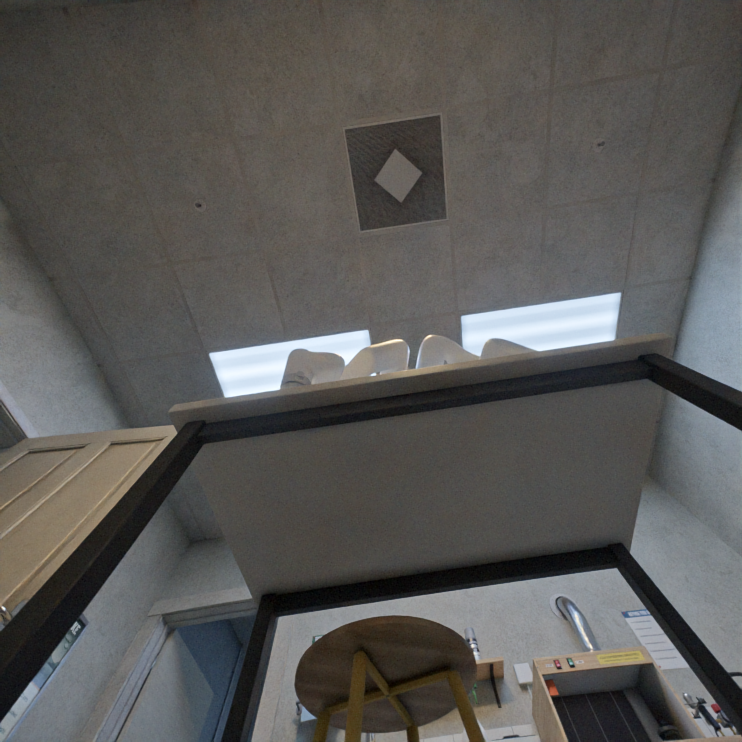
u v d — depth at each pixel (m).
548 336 2.687
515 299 2.551
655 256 2.488
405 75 1.993
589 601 2.381
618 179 2.275
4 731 1.781
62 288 2.338
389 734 1.925
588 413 0.725
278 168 2.134
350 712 0.492
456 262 2.422
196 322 2.478
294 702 2.102
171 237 2.251
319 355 0.951
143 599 2.673
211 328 2.501
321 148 2.106
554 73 2.034
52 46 1.879
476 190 2.248
